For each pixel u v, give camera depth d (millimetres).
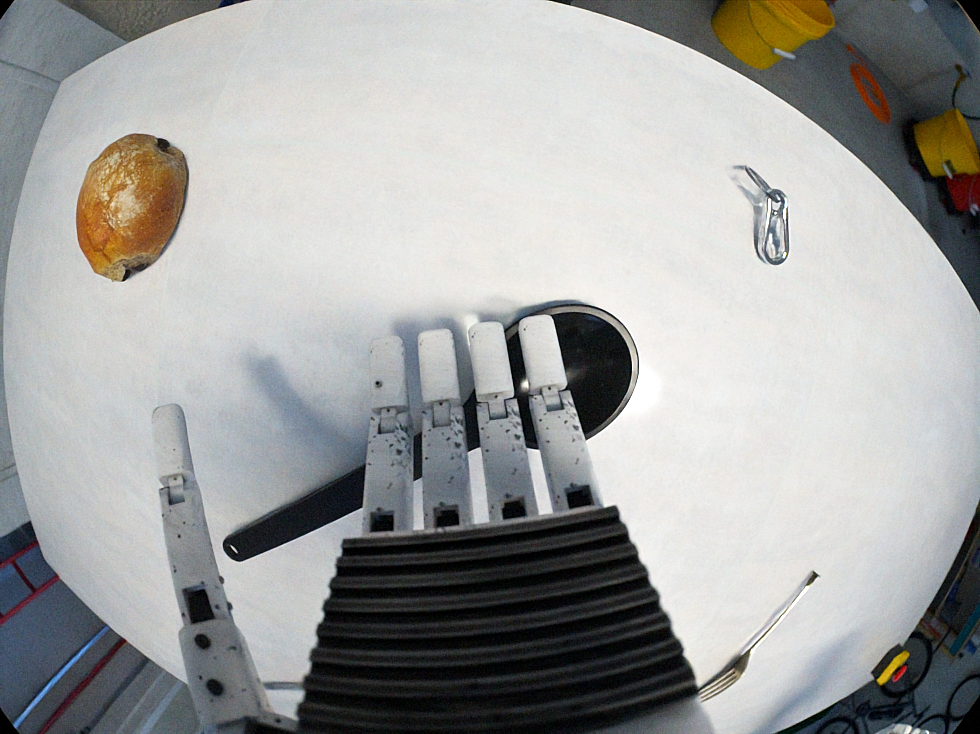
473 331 150
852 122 782
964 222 781
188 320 198
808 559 221
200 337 199
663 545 215
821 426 204
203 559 81
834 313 193
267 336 199
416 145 184
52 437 215
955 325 190
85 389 206
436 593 76
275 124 181
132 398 206
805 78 770
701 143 181
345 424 205
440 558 84
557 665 55
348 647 62
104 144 176
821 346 197
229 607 78
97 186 125
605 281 194
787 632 235
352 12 169
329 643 62
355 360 200
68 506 227
